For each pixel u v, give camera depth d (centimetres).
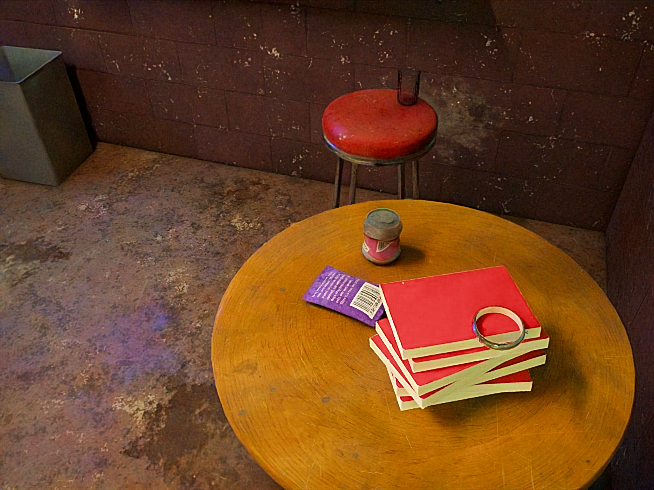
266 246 102.4
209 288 226.7
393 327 74.2
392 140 164.7
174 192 274.1
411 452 73.0
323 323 89.0
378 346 77.4
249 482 168.1
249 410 77.9
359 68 235.0
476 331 71.4
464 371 72.8
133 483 168.5
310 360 83.8
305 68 242.8
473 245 101.6
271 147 275.0
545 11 199.5
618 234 221.8
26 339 209.3
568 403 77.8
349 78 239.2
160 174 285.5
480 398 78.6
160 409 186.6
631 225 204.7
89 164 293.3
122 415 185.3
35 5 266.4
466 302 76.3
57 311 219.1
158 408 187.0
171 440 178.5
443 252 100.4
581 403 77.7
